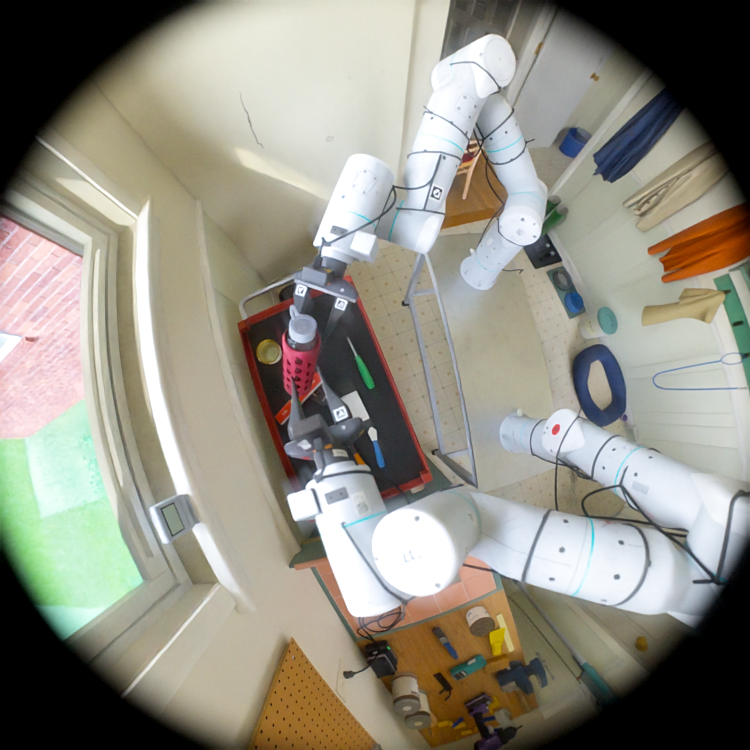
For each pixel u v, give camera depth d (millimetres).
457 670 595
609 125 817
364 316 847
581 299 1670
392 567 220
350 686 457
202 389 574
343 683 436
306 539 761
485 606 656
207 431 533
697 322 848
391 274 1742
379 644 625
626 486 277
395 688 559
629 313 1322
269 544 560
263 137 674
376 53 486
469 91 286
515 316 912
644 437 1425
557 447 473
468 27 1107
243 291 1113
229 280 973
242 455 645
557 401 1630
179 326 549
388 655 596
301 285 448
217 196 831
